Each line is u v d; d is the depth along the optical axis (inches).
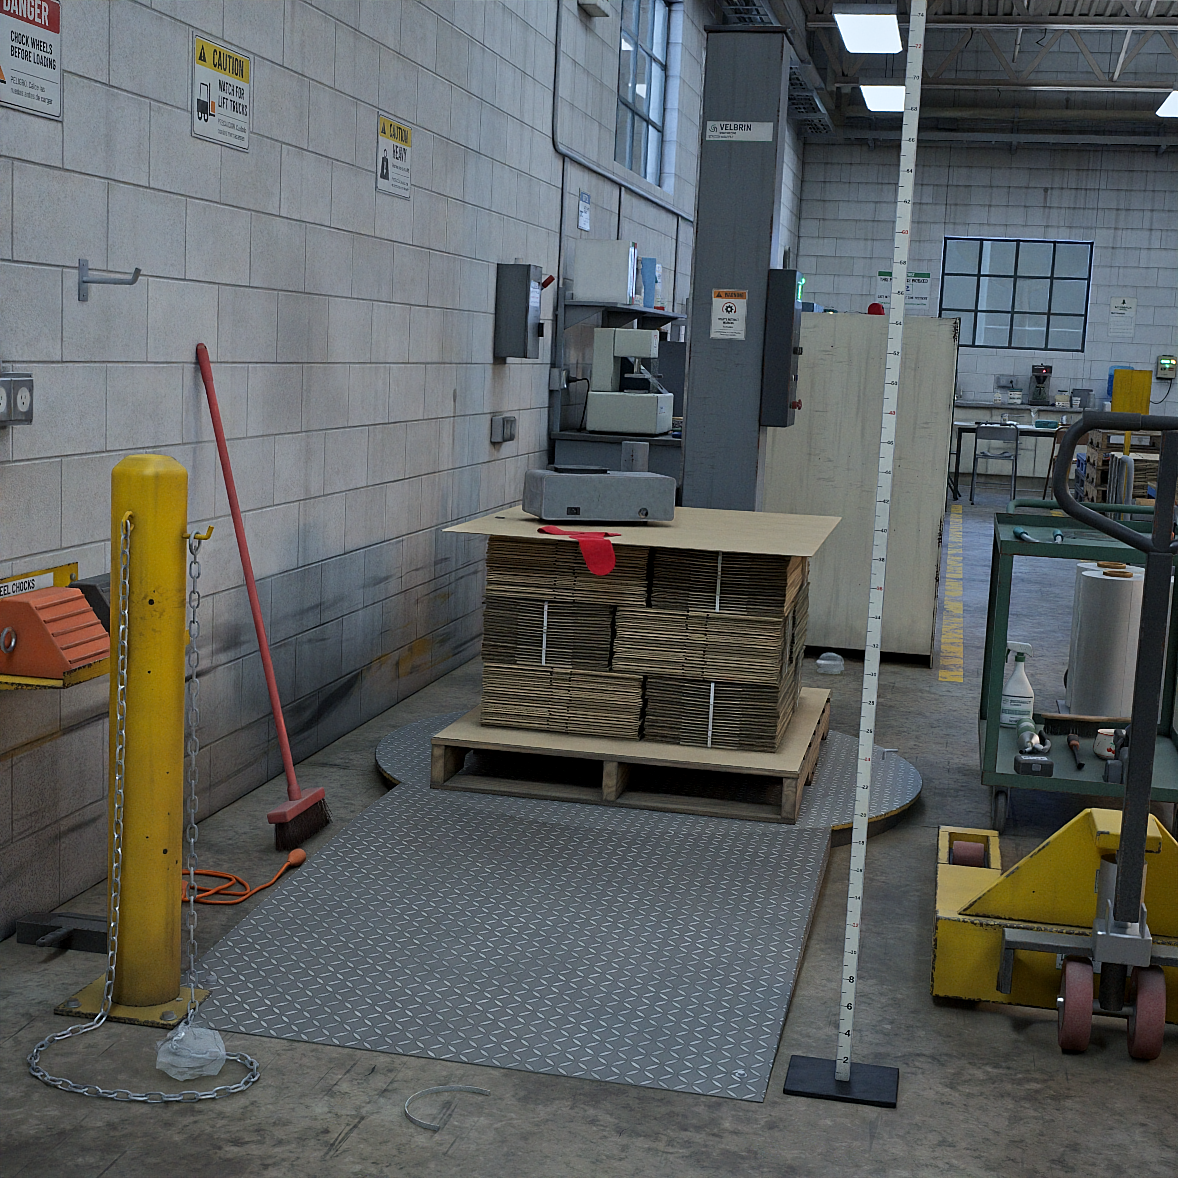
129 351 160.49
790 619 199.45
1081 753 209.51
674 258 453.01
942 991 140.33
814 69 642.23
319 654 215.73
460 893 158.62
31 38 139.73
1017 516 222.59
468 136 261.88
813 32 740.66
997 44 743.35
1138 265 742.94
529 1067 125.61
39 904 151.83
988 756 191.49
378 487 233.10
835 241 767.82
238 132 180.14
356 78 213.23
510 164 286.68
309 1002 134.97
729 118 248.48
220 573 184.42
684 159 456.71
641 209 402.82
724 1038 131.34
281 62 190.12
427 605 259.36
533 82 297.32
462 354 267.52
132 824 130.53
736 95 247.87
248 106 182.11
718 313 252.32
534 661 194.70
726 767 183.56
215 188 176.02
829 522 217.02
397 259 233.70
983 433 649.93
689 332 255.05
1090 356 751.73
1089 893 137.87
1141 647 124.84
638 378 333.57
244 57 180.20
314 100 200.35
